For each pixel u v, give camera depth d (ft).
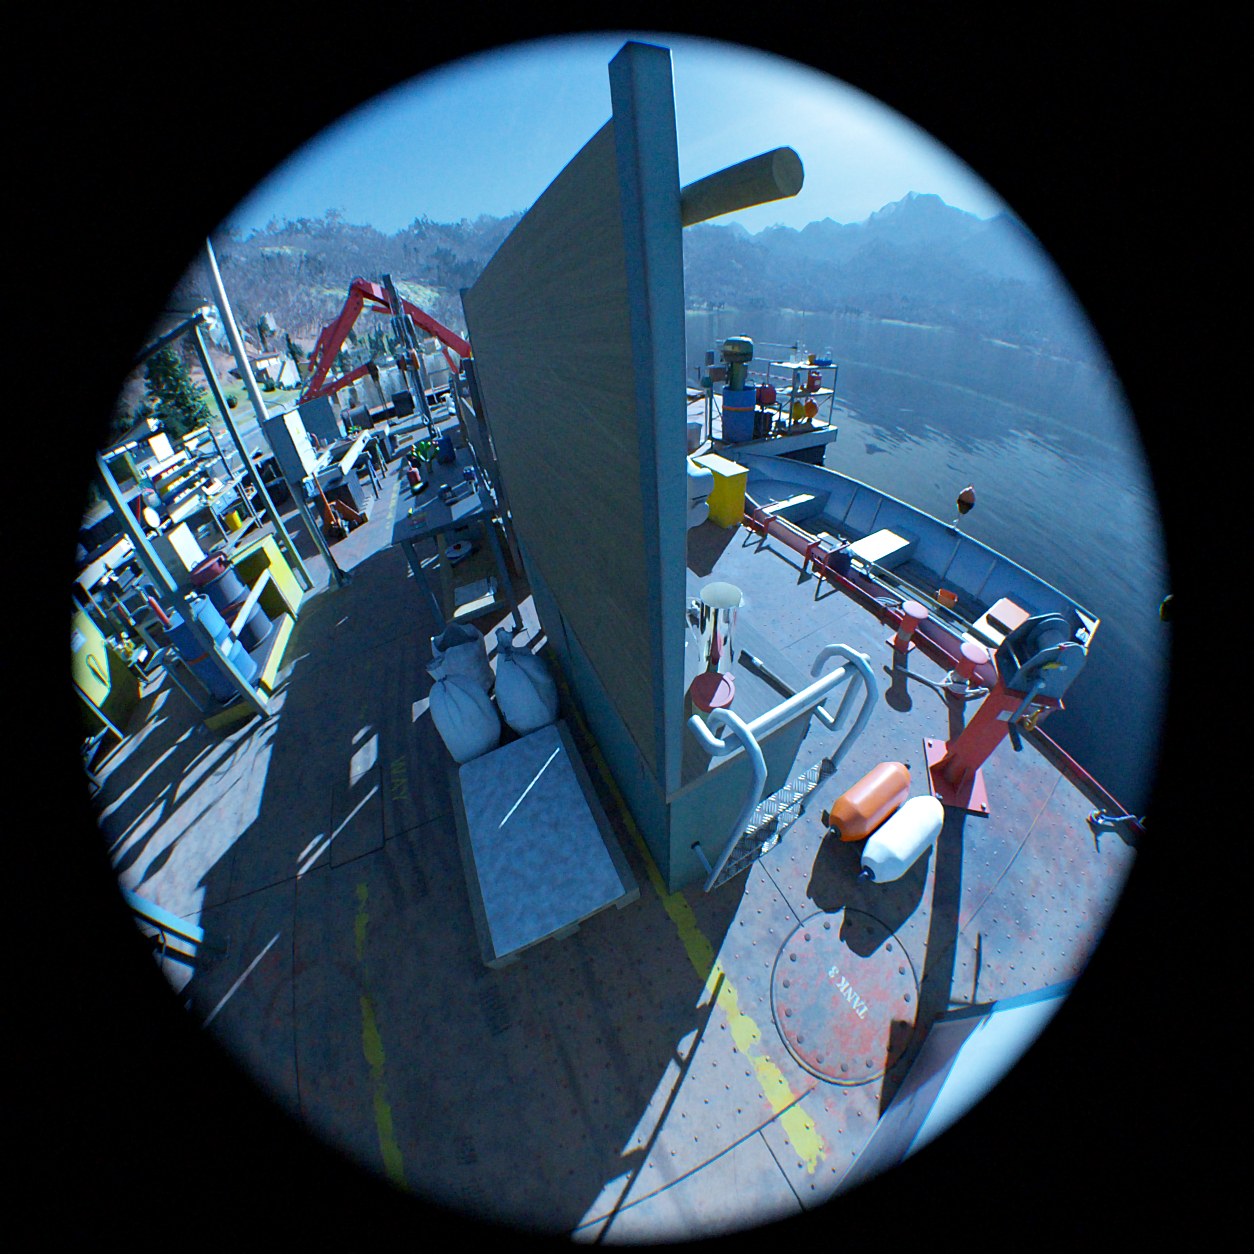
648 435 1.191
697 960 3.821
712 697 2.795
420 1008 3.527
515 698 5.541
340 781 5.865
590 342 1.357
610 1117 2.761
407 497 7.692
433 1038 3.300
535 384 2.283
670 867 3.691
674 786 2.560
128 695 7.463
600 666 3.268
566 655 5.461
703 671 3.129
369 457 16.076
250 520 16.554
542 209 1.278
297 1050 2.977
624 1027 3.393
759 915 4.081
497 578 8.356
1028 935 3.103
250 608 7.512
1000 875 3.718
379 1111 2.665
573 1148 2.553
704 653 3.005
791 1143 2.377
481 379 4.679
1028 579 8.553
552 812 4.838
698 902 4.286
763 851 3.759
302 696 7.470
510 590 7.730
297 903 4.341
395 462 21.631
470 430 10.494
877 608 7.696
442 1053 3.191
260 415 7.522
